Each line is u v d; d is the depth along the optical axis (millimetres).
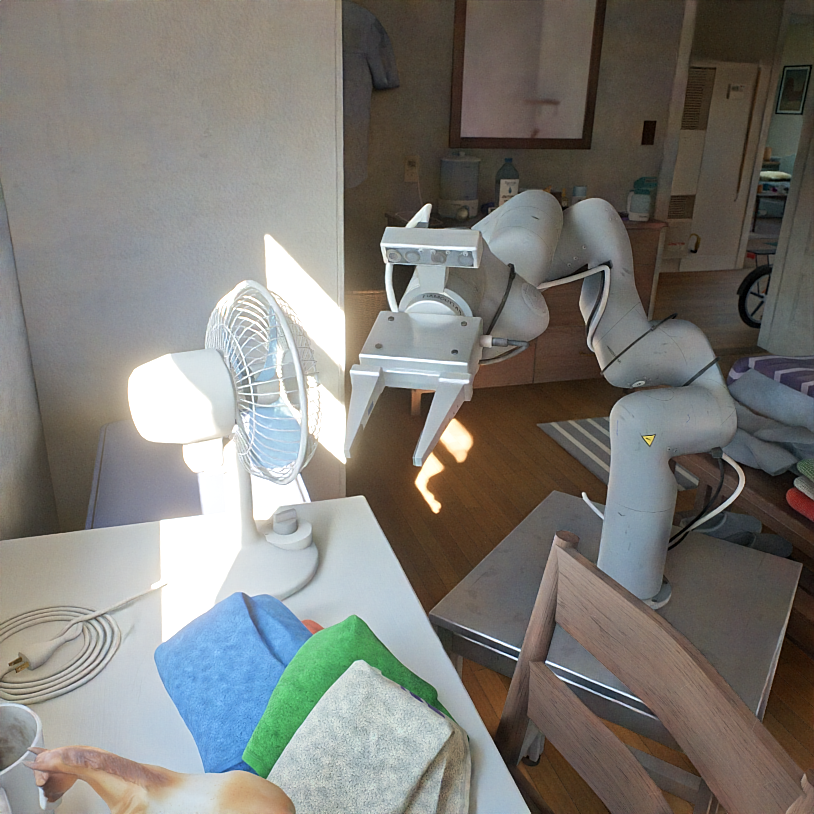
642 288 3533
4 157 1437
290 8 1489
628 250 1111
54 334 1579
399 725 660
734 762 587
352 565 1004
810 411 2179
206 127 1522
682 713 655
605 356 1080
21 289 1529
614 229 1091
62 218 1504
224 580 925
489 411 3518
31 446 1505
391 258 707
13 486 1318
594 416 3496
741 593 1148
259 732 658
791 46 10349
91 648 833
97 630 862
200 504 1278
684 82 3693
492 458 3055
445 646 1088
